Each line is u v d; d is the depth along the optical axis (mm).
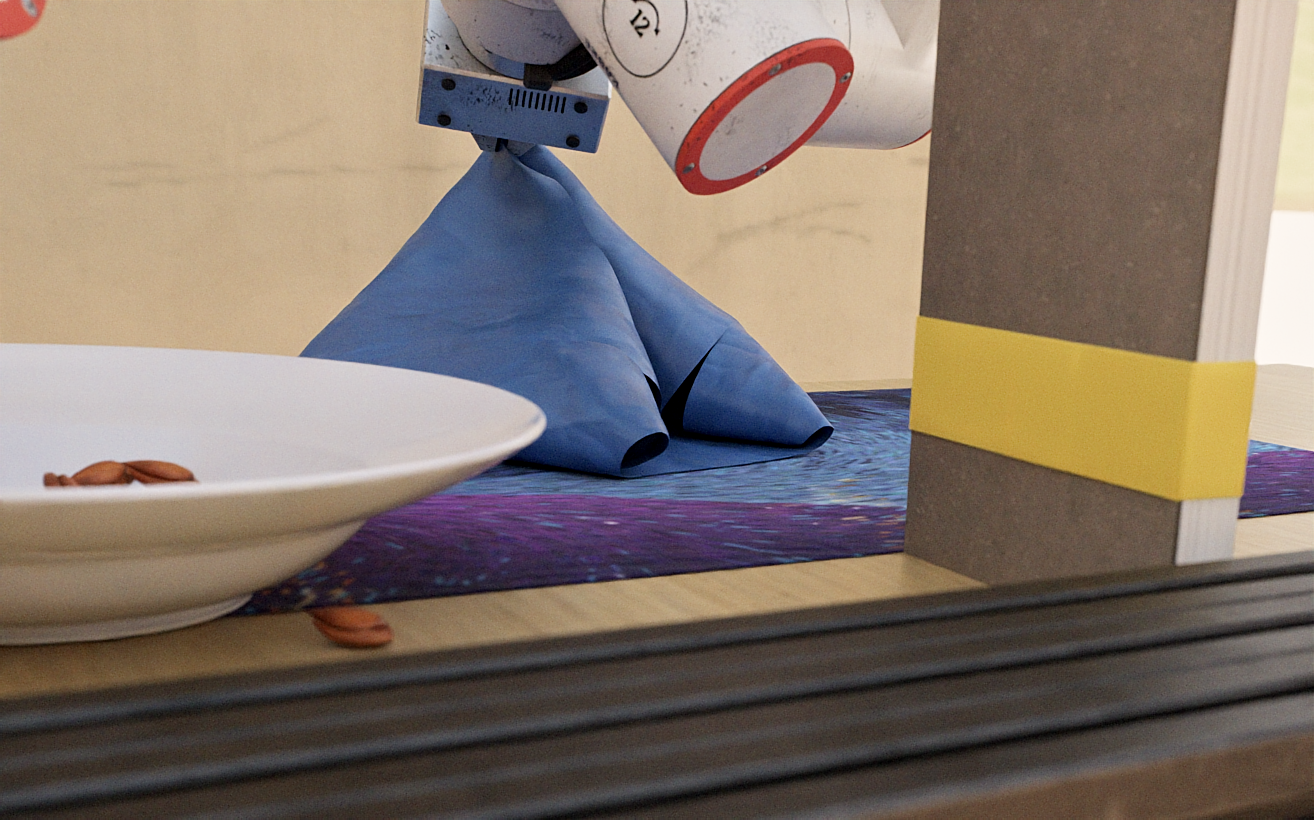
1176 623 433
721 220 1517
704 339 922
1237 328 553
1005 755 331
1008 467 632
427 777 306
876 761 332
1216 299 547
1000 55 618
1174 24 544
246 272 1321
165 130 1271
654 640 398
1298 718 361
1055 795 325
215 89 1282
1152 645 421
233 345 1328
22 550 454
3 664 503
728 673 375
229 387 686
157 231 1283
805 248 1567
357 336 865
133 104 1257
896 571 664
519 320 865
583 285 882
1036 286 611
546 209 907
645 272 923
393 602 588
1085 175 584
